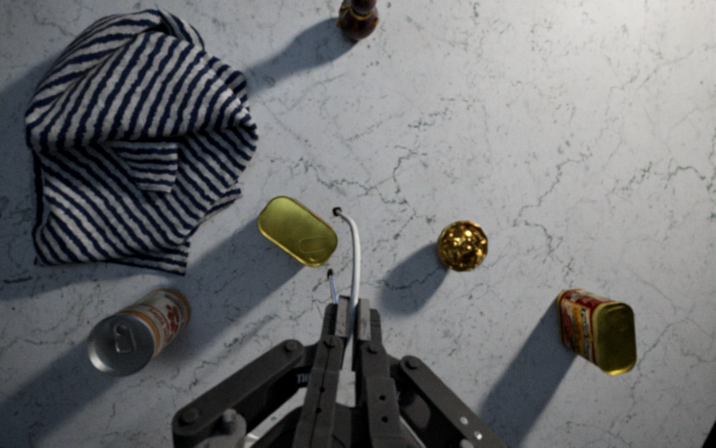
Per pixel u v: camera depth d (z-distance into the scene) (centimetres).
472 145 52.3
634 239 55.7
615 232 55.3
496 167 52.8
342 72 49.8
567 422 56.2
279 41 48.7
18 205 46.5
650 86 54.6
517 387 55.0
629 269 55.9
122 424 49.3
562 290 54.9
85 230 45.4
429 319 53.0
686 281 57.0
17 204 46.5
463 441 12.6
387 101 50.7
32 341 47.6
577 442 56.5
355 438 12.2
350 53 49.8
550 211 54.0
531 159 53.3
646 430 57.7
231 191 47.7
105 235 45.9
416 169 51.6
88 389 48.6
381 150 50.9
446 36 51.0
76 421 48.7
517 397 55.1
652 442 57.9
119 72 41.2
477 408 54.5
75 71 39.5
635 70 54.2
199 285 49.4
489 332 54.1
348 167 50.6
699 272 57.1
